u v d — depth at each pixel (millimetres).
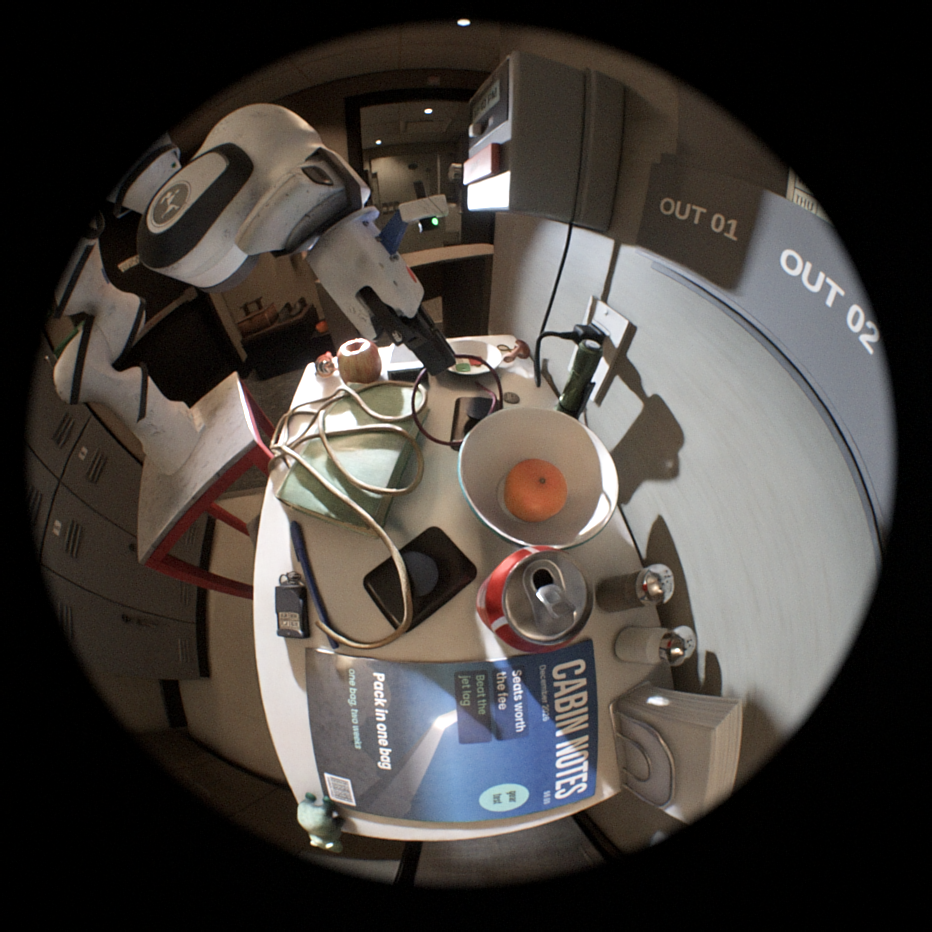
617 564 211
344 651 163
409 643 174
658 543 193
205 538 807
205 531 820
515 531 218
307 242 118
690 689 95
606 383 252
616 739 91
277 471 277
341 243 117
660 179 56
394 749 102
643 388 196
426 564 193
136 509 372
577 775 70
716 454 123
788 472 58
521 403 348
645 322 168
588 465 235
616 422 248
